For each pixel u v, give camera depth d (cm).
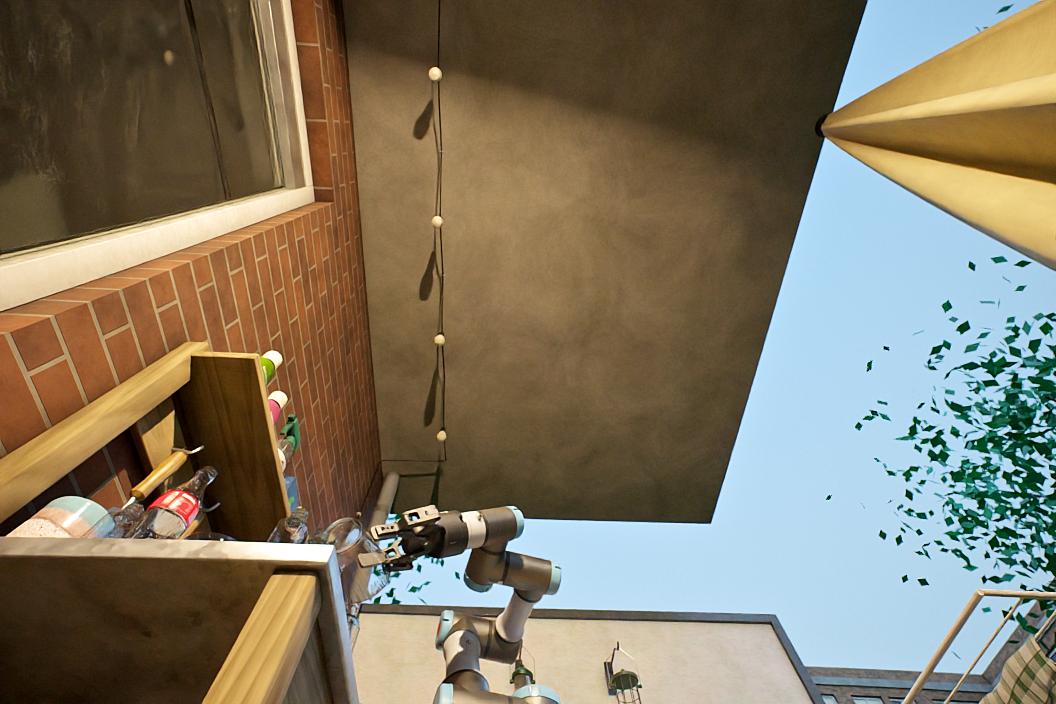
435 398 242.7
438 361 233.9
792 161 196.4
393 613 201.9
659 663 188.7
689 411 247.0
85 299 73.1
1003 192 99.4
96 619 50.2
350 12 174.0
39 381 65.3
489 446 255.3
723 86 184.8
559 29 176.7
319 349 165.1
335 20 166.9
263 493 102.6
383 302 221.0
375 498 249.9
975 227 104.3
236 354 89.8
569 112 188.3
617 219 205.9
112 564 46.9
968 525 639.0
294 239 141.8
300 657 43.7
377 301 220.8
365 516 231.6
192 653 52.8
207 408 93.5
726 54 180.4
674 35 177.7
